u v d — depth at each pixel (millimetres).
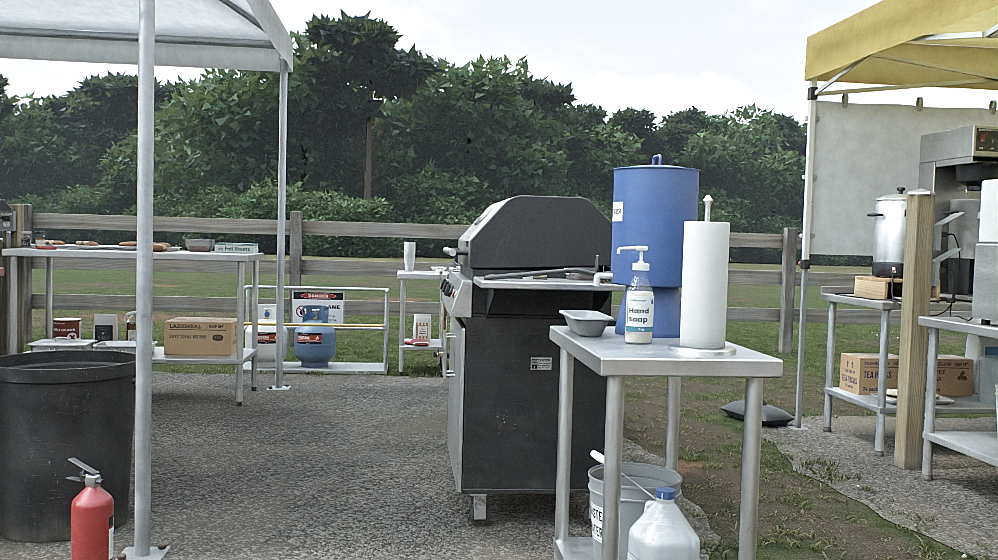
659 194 2216
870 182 5065
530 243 3125
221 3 5443
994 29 3438
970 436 3926
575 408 3170
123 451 3059
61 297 7880
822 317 8690
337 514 3275
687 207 2239
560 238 3136
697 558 2005
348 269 8151
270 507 3336
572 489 3184
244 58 5792
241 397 5237
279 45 5206
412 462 4052
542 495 3590
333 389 5879
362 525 3160
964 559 2993
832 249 5055
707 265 1938
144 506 2788
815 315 8681
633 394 6026
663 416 5267
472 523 3215
